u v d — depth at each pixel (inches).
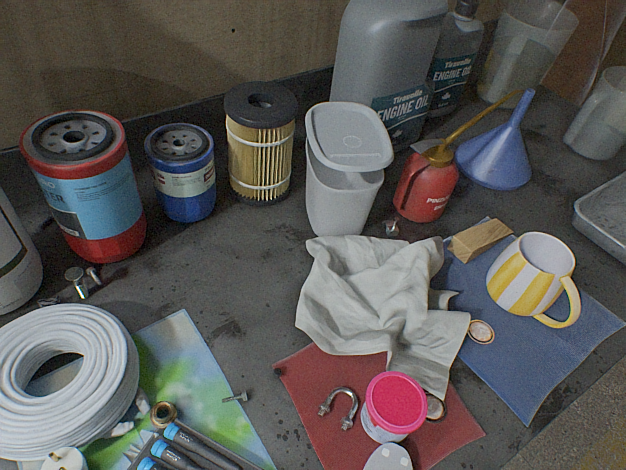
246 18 30.03
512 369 24.55
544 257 27.09
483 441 21.98
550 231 31.82
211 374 22.70
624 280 29.56
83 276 25.66
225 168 32.64
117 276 25.88
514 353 25.22
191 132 26.80
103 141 21.48
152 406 21.43
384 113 31.37
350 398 22.62
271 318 25.12
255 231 29.08
